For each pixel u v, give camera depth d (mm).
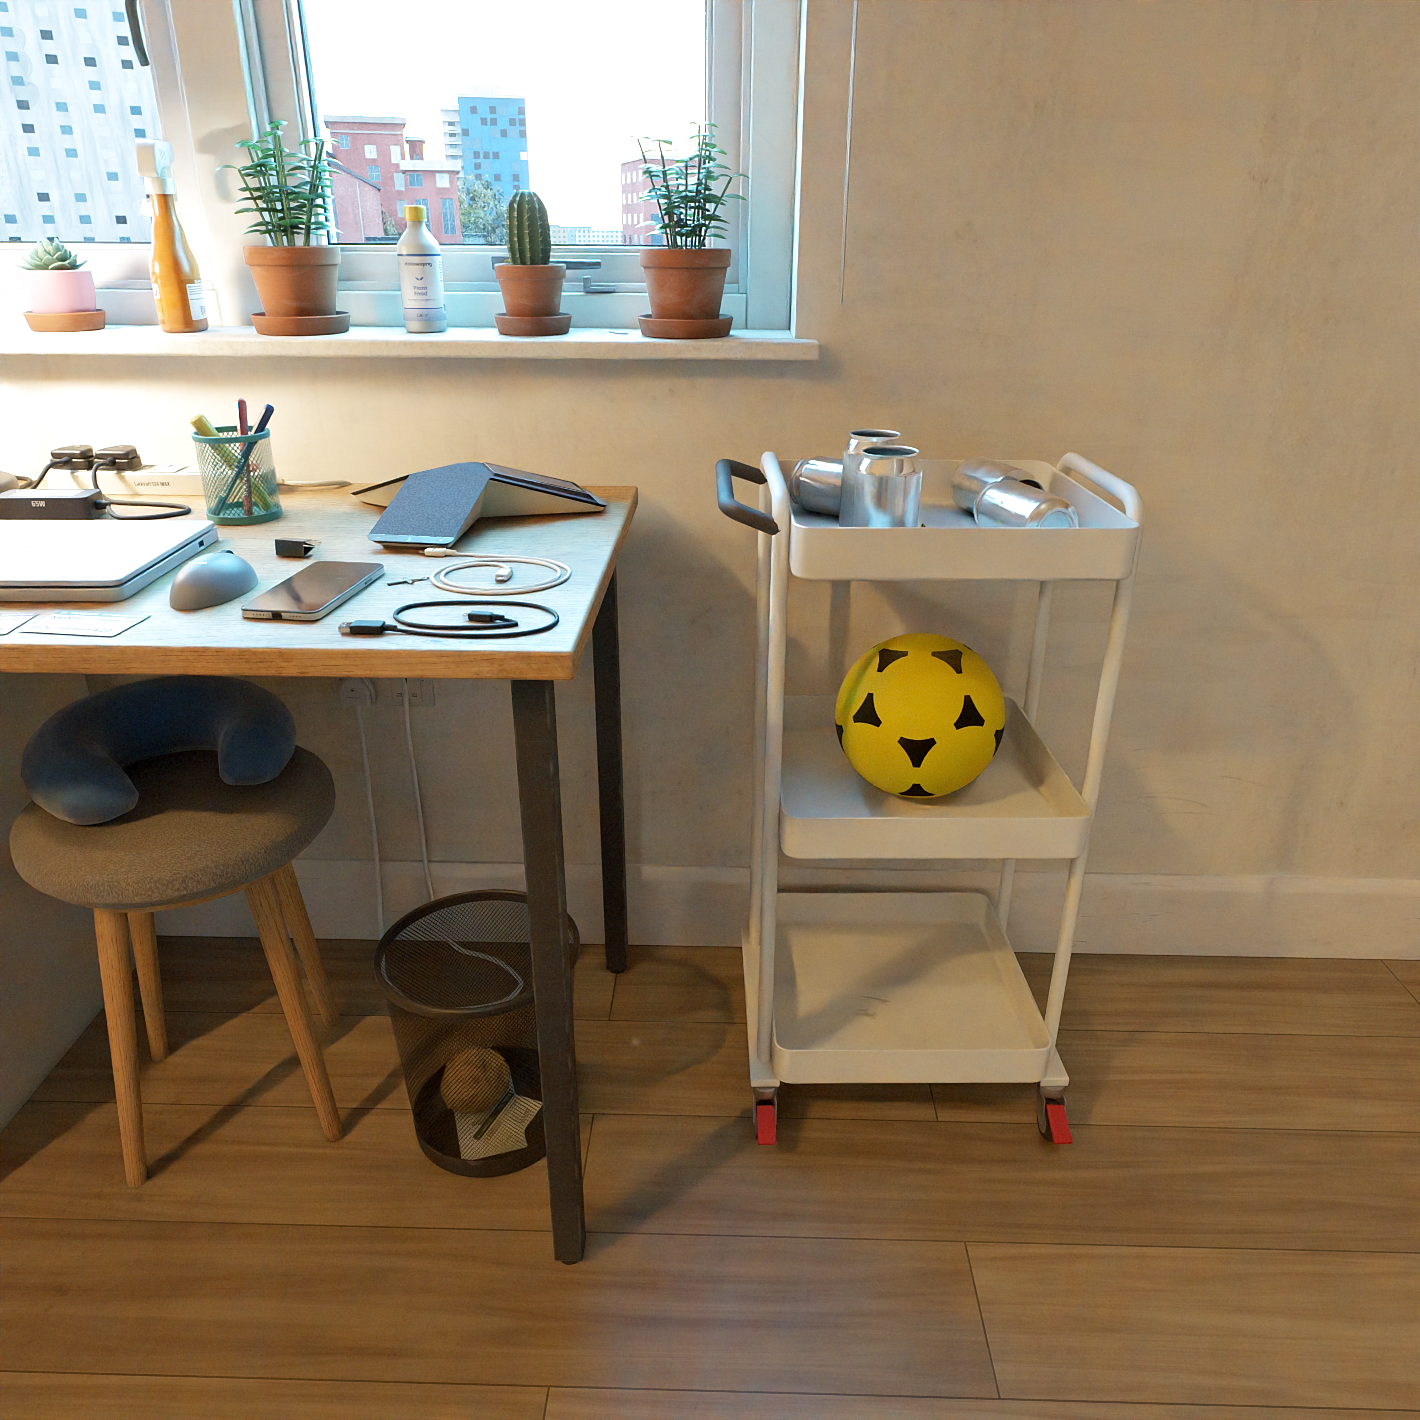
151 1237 1222
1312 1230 1238
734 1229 1235
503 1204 1265
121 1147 1341
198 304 1395
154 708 1269
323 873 1688
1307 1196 1282
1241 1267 1193
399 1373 1078
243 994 1609
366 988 1623
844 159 1281
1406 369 1360
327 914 1718
